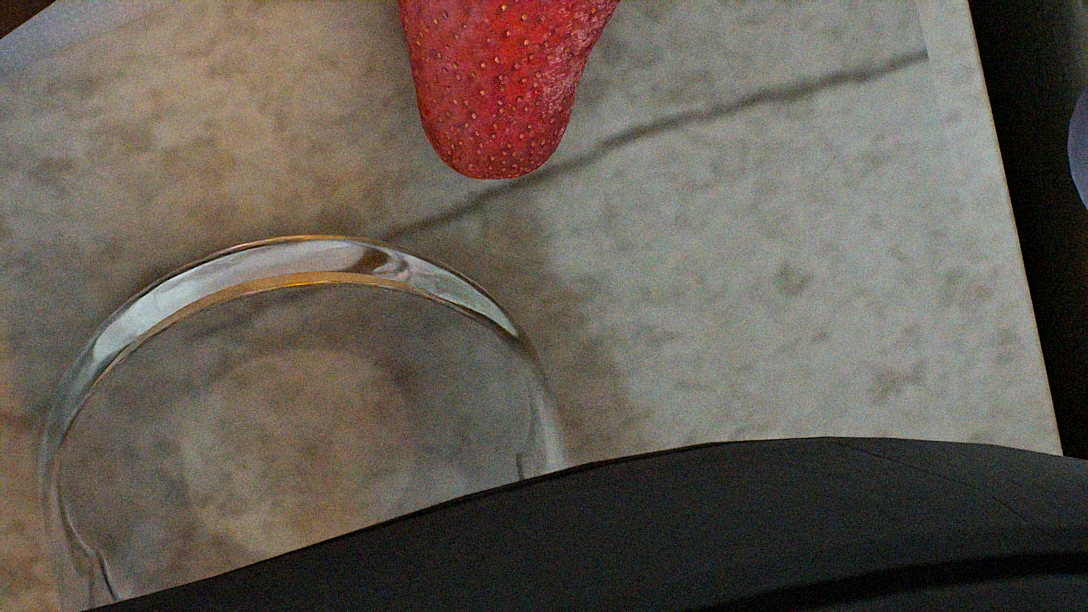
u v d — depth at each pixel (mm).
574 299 380
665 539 57
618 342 385
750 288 385
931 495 60
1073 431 506
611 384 389
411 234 369
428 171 364
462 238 371
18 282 360
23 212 355
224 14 345
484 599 55
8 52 341
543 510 58
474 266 374
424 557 57
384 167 362
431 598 55
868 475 61
